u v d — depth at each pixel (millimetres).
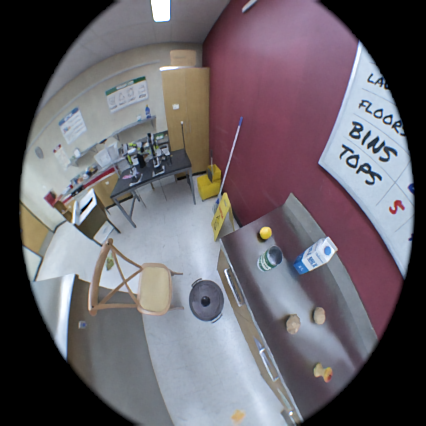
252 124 774
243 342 628
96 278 266
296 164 509
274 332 214
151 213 1653
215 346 609
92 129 805
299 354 124
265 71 406
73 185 813
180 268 1148
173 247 1316
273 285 338
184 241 1391
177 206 1794
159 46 620
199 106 1405
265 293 321
